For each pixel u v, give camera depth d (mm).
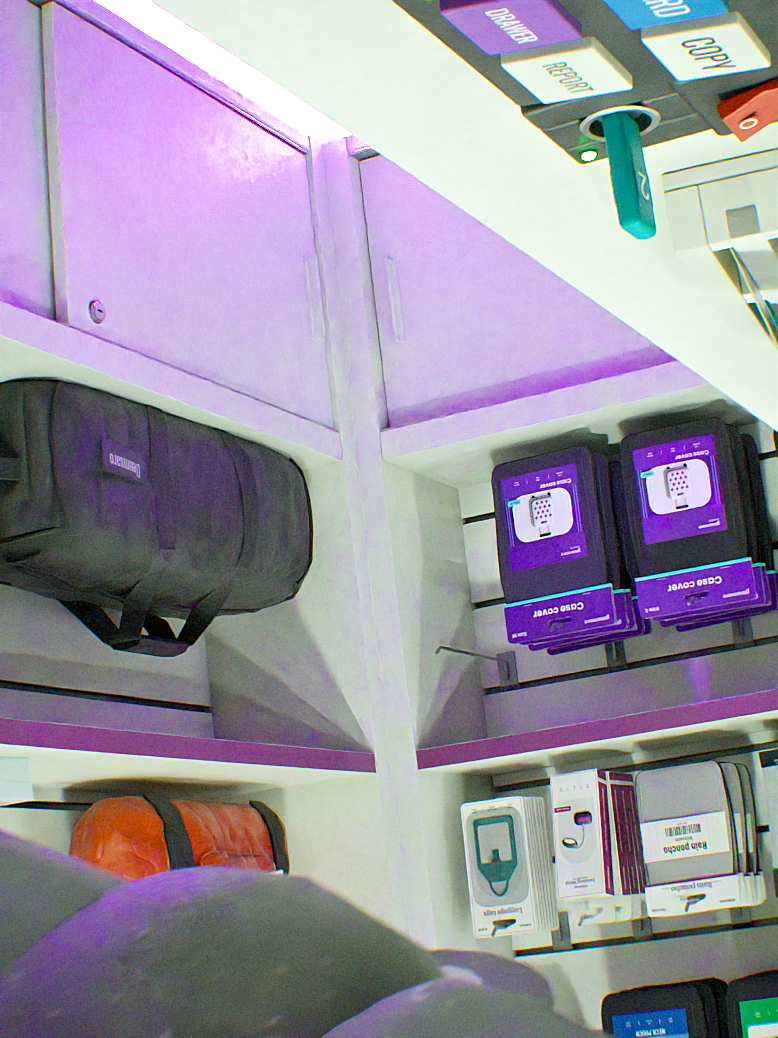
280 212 2318
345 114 642
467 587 2494
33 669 2042
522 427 2260
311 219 2392
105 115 1988
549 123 604
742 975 2252
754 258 729
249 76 2428
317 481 2334
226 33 574
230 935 67
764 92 576
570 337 2276
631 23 518
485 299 2336
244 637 2349
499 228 764
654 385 2189
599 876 2157
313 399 2298
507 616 2274
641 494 2210
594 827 2178
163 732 2247
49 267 1875
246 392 2151
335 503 2318
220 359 2112
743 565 2154
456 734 2372
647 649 2376
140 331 1970
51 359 1819
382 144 671
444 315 2359
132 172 2017
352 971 68
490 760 2230
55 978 67
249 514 2103
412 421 2357
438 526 2450
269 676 2324
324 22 574
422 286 2380
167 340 2016
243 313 2181
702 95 583
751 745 2302
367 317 2383
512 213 750
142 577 1968
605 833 2184
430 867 2232
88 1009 66
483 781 2418
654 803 2145
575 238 784
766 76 573
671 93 591
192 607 2127
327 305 2367
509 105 649
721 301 777
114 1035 65
